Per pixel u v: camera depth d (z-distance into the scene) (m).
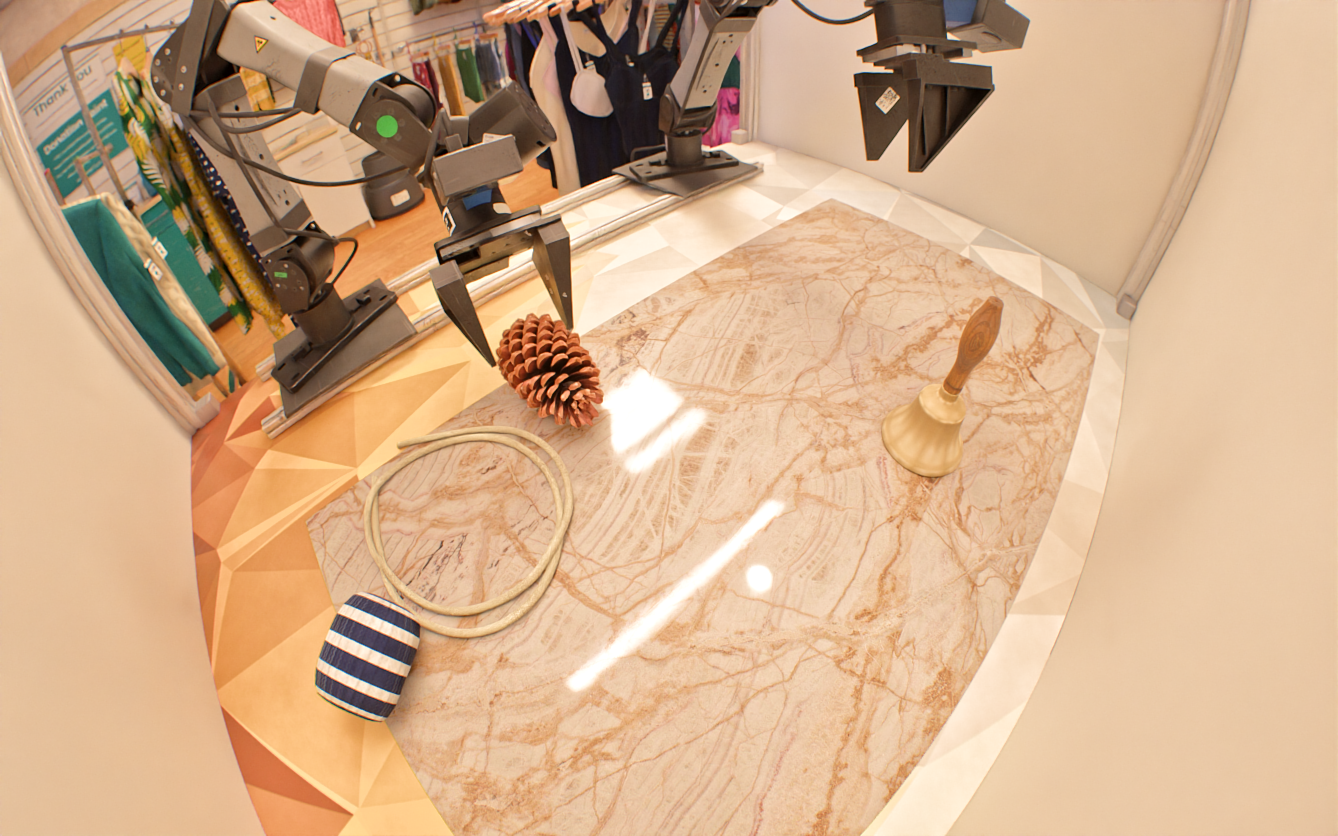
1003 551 0.308
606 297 0.556
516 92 0.341
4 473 0.103
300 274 0.399
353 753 0.233
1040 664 0.245
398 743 0.241
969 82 0.244
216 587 0.310
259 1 0.218
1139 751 0.099
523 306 0.557
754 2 0.429
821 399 0.427
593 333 0.509
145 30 0.464
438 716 0.257
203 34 0.190
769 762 0.234
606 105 1.398
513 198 2.608
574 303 0.552
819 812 0.209
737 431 0.409
